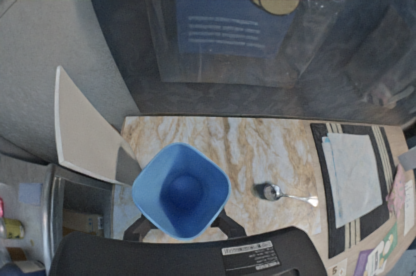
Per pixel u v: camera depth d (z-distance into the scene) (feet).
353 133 1.145
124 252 0.256
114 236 0.686
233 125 1.061
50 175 0.703
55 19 0.323
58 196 0.898
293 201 0.871
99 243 0.255
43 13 0.268
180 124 1.029
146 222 0.394
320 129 1.116
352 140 1.092
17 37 0.270
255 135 1.044
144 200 0.383
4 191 0.677
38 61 0.458
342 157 1.011
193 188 0.661
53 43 0.415
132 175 0.626
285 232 0.346
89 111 0.461
